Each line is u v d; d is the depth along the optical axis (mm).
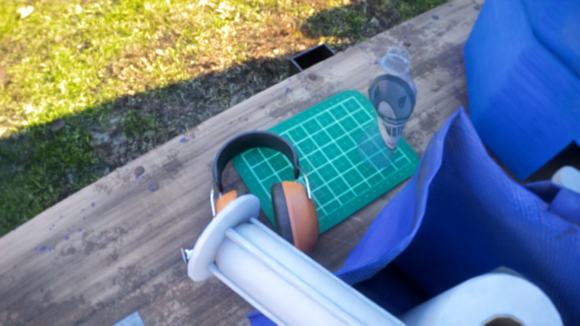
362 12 1560
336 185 550
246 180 551
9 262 485
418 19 724
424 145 588
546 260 241
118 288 478
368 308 187
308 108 612
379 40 692
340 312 179
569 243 211
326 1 1597
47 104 1324
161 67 1384
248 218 220
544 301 212
